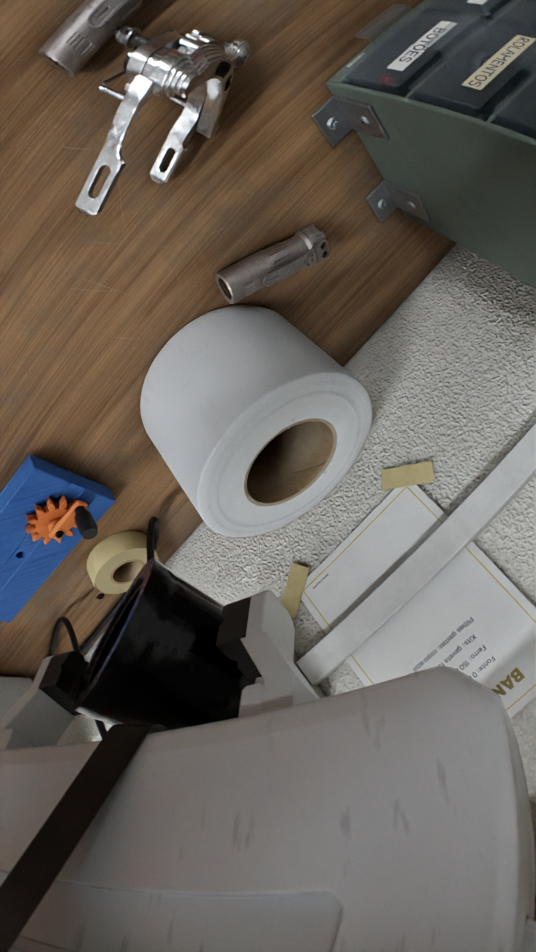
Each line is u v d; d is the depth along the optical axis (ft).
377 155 1.131
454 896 0.168
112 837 0.280
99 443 1.329
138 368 1.243
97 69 0.723
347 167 1.158
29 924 0.243
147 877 0.245
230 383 1.090
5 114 0.693
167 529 1.736
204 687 0.453
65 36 0.600
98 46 0.646
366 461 1.561
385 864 0.199
